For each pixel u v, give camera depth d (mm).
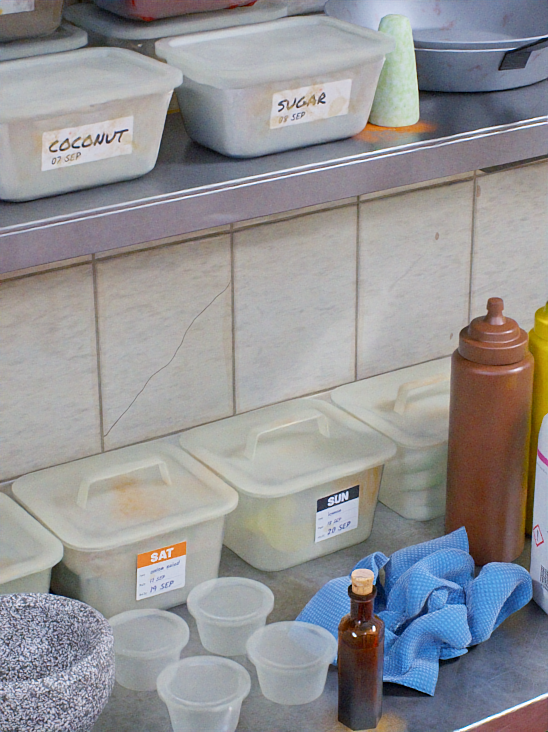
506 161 1513
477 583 1596
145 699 1541
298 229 1824
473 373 1665
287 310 1852
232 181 1366
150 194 1336
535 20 1712
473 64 1554
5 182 1300
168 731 1499
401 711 1523
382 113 1488
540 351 1714
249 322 1830
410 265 1924
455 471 1720
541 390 1728
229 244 1783
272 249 1814
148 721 1512
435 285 1953
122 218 1323
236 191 1371
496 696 1543
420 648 1575
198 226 1363
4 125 1271
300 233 1827
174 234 1353
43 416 1731
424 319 1961
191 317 1787
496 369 1661
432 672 1551
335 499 1728
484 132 1489
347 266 1876
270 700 1539
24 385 1707
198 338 1801
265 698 1542
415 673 1545
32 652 1506
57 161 1310
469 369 1668
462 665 1587
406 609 1583
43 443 1741
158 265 1744
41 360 1708
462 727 1502
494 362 1661
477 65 1555
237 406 1859
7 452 1722
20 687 1376
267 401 1879
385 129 1485
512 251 2000
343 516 1745
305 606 1615
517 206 1981
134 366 1769
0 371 1687
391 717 1516
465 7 1749
